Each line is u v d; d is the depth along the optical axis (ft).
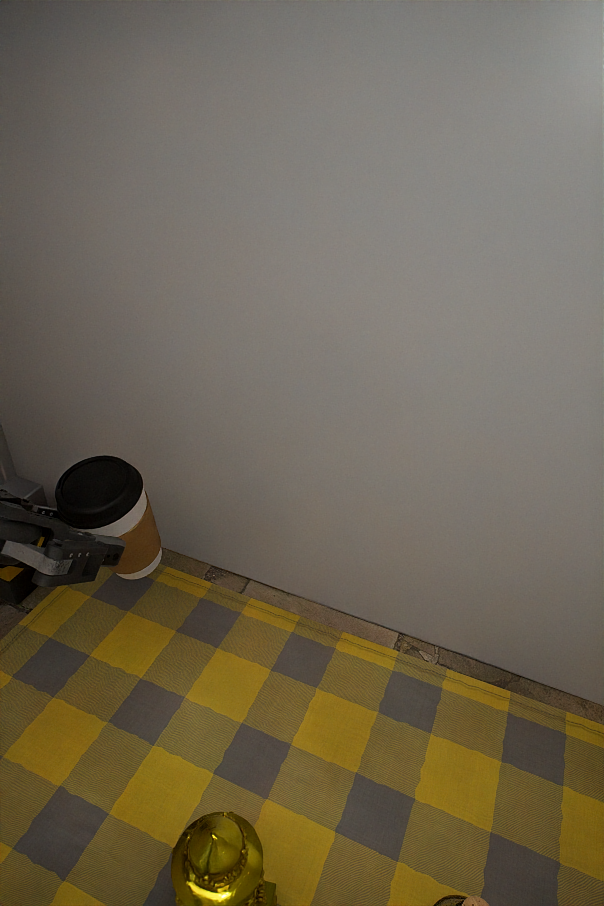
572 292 1.092
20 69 1.303
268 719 1.523
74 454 1.954
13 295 1.680
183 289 1.436
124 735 1.472
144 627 1.747
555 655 1.572
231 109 1.166
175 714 1.524
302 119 1.123
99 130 1.304
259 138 1.174
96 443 1.878
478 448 1.340
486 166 1.041
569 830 1.331
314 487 1.603
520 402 1.243
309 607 1.839
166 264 1.418
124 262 1.464
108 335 1.614
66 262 1.539
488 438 1.317
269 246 1.286
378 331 1.288
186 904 0.837
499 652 1.649
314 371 1.408
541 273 1.096
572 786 1.413
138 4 1.133
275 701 1.566
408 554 1.594
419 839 1.304
